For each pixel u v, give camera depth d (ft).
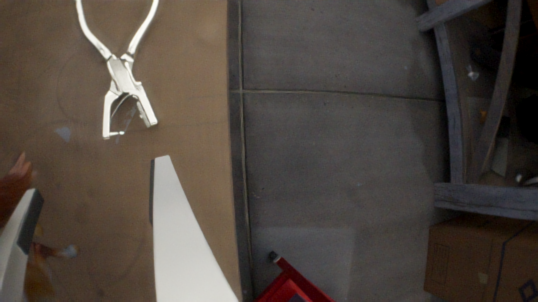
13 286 0.184
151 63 0.712
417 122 4.652
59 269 0.601
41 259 0.427
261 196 3.814
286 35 3.990
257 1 3.877
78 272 0.622
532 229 3.134
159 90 0.718
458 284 3.840
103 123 0.629
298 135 3.991
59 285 0.595
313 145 4.052
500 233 3.436
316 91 4.126
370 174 4.318
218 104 0.764
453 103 4.345
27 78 0.586
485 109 4.361
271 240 3.833
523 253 2.693
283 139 3.927
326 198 4.087
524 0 4.565
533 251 2.523
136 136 0.697
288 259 3.895
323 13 4.185
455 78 4.234
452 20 4.275
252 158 3.796
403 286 4.513
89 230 0.644
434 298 4.787
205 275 0.207
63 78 0.629
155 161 0.342
